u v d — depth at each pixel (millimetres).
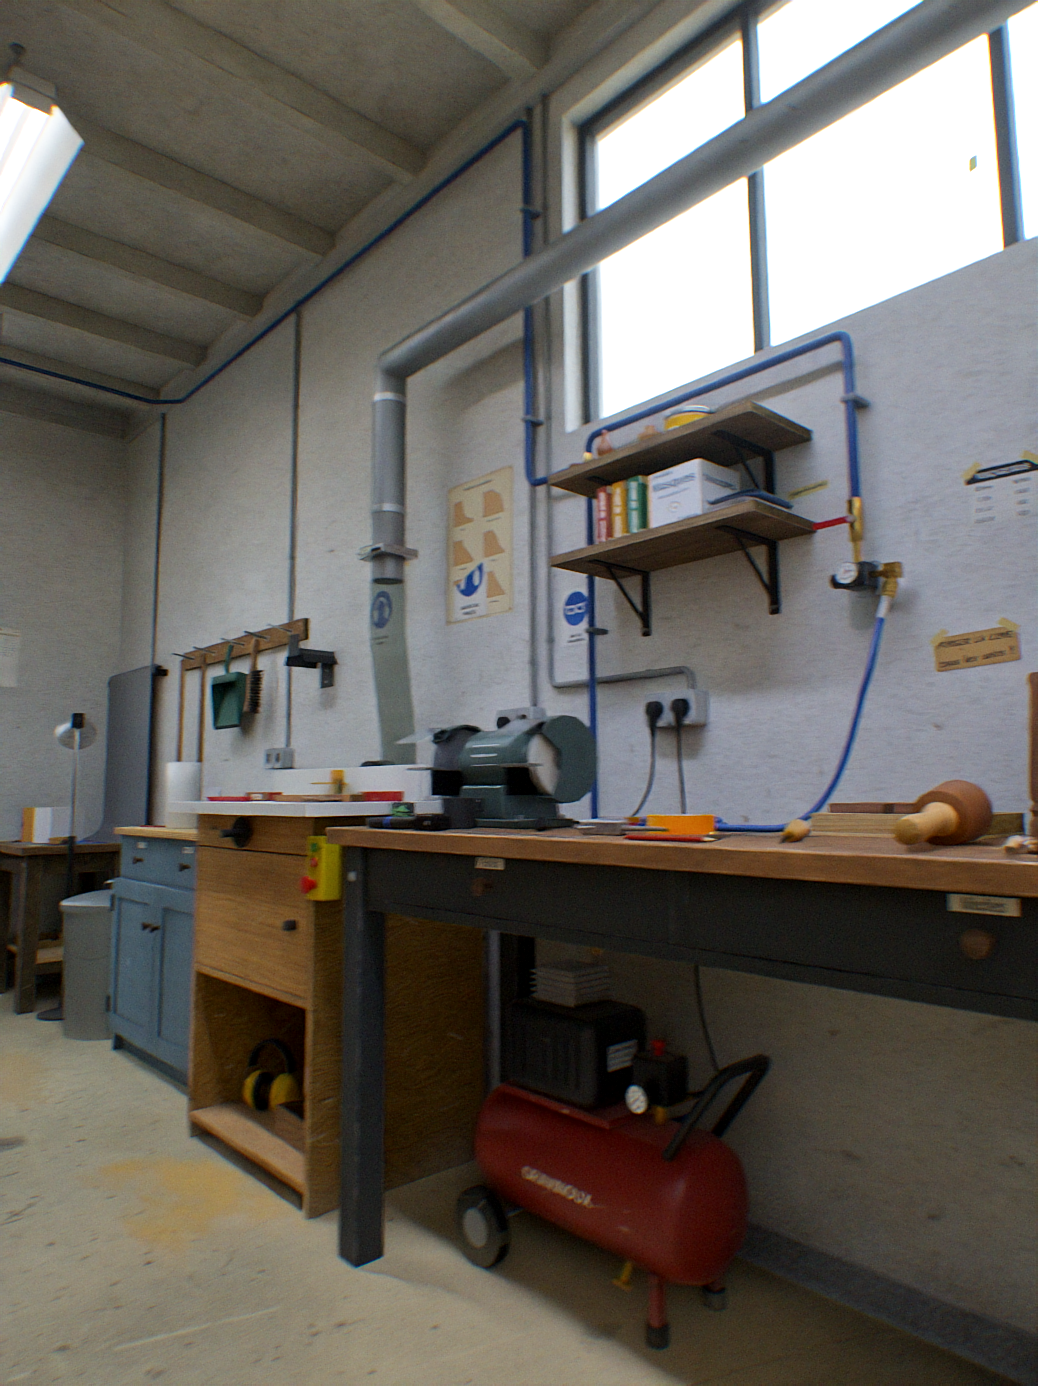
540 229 2480
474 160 2649
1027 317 1517
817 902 1100
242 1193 2082
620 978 2071
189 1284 1699
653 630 2074
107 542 4835
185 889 2888
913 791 1601
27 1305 1633
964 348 1592
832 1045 1679
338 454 3222
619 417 2205
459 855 1624
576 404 2378
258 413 3746
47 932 4469
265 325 3706
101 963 3402
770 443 1816
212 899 2425
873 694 1670
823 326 1804
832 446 1770
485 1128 1822
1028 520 1492
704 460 1782
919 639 1613
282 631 3395
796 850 1082
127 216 3251
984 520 1544
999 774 1497
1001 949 942
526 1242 1848
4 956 4208
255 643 3447
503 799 1780
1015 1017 927
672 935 1260
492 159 2668
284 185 3091
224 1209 2003
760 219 2021
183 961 2821
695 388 2035
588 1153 1631
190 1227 1921
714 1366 1447
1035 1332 1398
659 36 2199
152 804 4306
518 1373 1433
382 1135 1817
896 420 1676
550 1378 1420
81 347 4202
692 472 1783
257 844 2253
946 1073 1524
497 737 1847
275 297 3706
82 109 2742
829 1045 1683
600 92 2366
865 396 1725
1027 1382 1392
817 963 1094
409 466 2876
